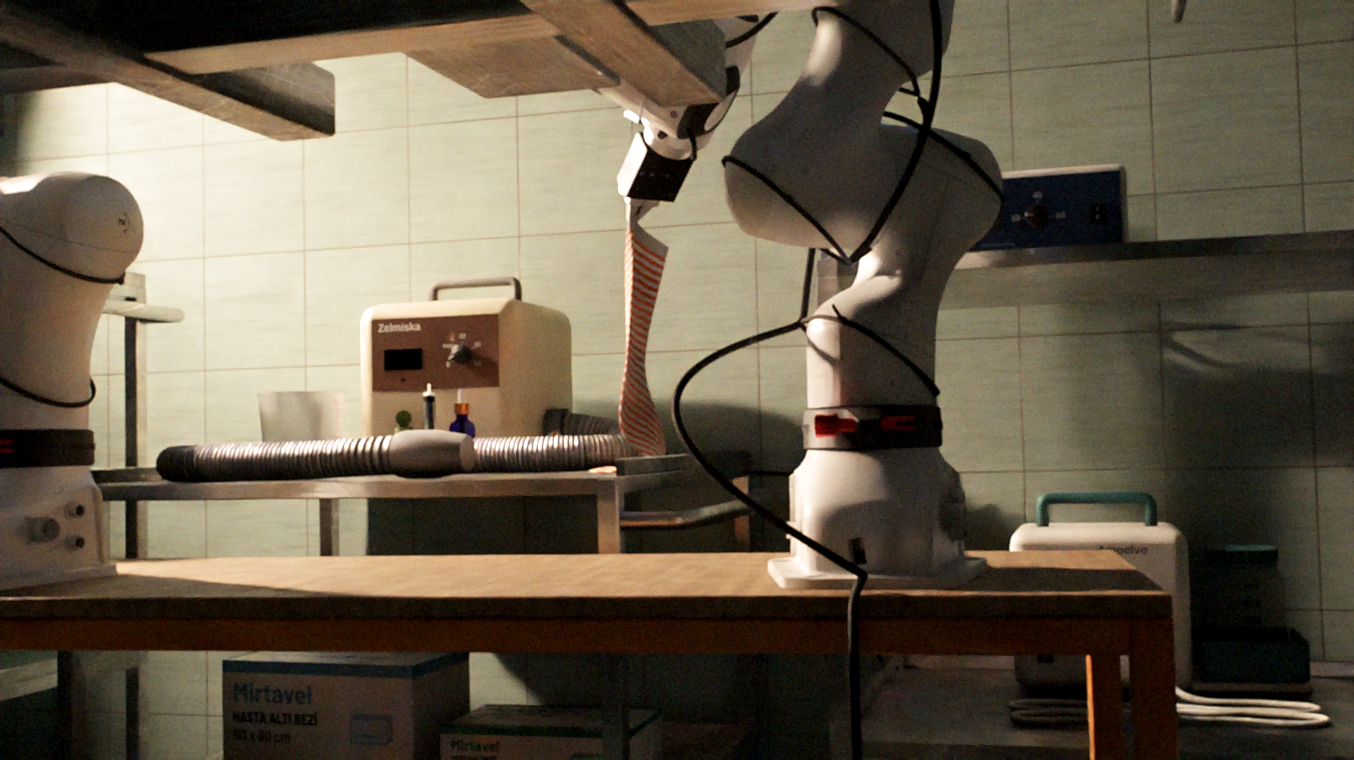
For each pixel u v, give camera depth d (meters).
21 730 2.522
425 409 1.830
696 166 2.220
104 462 2.497
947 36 1.162
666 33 0.489
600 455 1.830
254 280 2.429
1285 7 1.993
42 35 0.458
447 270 2.330
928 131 1.108
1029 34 2.088
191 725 2.427
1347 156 1.963
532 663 2.262
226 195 2.451
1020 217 1.704
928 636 1.008
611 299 2.250
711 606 1.037
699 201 2.217
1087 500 1.862
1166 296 1.917
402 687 1.842
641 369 1.754
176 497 1.690
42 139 2.560
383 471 1.672
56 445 1.316
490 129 2.319
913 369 1.162
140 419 2.170
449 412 1.995
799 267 2.169
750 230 1.175
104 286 1.334
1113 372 2.037
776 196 1.140
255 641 1.103
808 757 2.135
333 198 2.393
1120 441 2.030
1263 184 1.992
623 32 0.470
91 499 1.341
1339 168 1.965
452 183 2.334
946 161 1.188
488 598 1.068
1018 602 0.996
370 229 2.372
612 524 1.538
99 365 2.508
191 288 2.462
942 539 1.122
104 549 1.349
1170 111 2.030
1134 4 2.049
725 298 2.199
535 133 2.297
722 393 2.194
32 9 0.441
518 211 2.300
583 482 1.550
